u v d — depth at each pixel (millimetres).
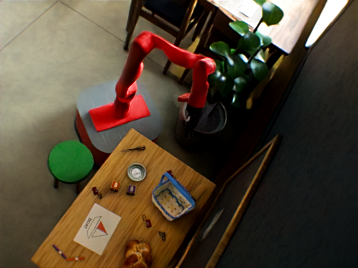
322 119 1088
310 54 2009
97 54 2851
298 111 1454
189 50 3082
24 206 2260
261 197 1193
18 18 2816
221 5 2322
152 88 2842
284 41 2334
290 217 852
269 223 963
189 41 3123
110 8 3072
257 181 1330
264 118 2151
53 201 2320
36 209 2272
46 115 2545
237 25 1899
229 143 2807
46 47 2768
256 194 1276
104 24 2987
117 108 2225
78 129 2484
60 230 1764
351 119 862
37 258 1683
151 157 2038
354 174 678
